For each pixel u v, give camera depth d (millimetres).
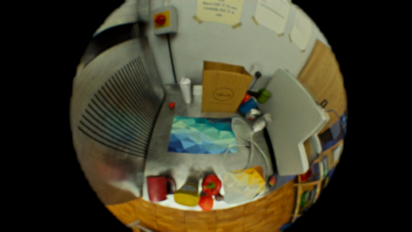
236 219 481
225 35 280
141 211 357
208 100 397
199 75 482
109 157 100
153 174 243
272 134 358
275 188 216
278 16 118
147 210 415
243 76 283
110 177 74
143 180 220
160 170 261
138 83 244
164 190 182
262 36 250
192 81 518
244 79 292
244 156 332
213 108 453
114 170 101
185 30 253
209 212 581
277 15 115
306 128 164
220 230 355
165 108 462
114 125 141
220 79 299
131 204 364
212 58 389
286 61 328
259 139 389
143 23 151
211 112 474
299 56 257
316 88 232
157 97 418
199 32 268
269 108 396
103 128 99
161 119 413
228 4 142
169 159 298
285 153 247
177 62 396
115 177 93
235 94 366
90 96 54
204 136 381
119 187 87
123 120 181
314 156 163
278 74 303
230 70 369
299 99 200
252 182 252
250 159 316
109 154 103
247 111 446
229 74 280
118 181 96
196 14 190
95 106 73
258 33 242
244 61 393
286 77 255
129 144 199
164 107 466
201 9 170
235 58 383
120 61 128
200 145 352
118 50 102
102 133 93
